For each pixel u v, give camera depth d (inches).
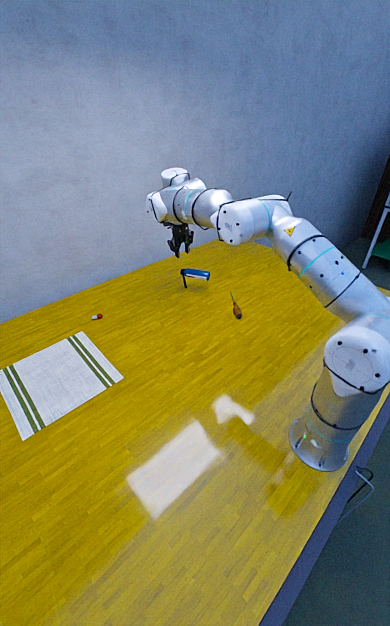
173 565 20.41
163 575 19.91
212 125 59.56
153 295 52.12
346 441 23.97
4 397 32.99
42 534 21.88
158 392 34.00
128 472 26.15
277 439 28.92
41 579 19.57
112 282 56.16
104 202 51.09
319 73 75.92
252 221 23.90
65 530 22.16
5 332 43.19
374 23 83.09
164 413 31.57
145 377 35.94
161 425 30.32
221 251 68.71
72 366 37.32
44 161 41.43
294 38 63.82
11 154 38.21
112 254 57.37
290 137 80.09
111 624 17.75
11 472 25.88
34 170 41.07
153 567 20.30
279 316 46.77
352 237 163.77
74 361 38.11
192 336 42.60
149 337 42.39
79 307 48.92
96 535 21.93
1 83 34.04
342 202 129.17
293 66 67.83
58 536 21.80
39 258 47.53
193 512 23.40
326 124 90.11
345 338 18.41
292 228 23.23
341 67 81.67
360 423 22.24
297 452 27.36
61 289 53.00
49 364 37.58
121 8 38.83
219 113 59.33
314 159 94.75
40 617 17.93
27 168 40.33
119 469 26.37
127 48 41.82
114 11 38.45
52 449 27.87
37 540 21.54
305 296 51.91
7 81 34.34
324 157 98.88
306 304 49.72
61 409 31.77
